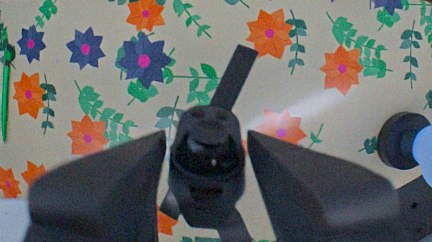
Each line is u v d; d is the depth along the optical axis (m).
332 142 0.379
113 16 0.387
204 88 0.379
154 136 0.115
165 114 0.365
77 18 0.380
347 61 0.408
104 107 0.356
